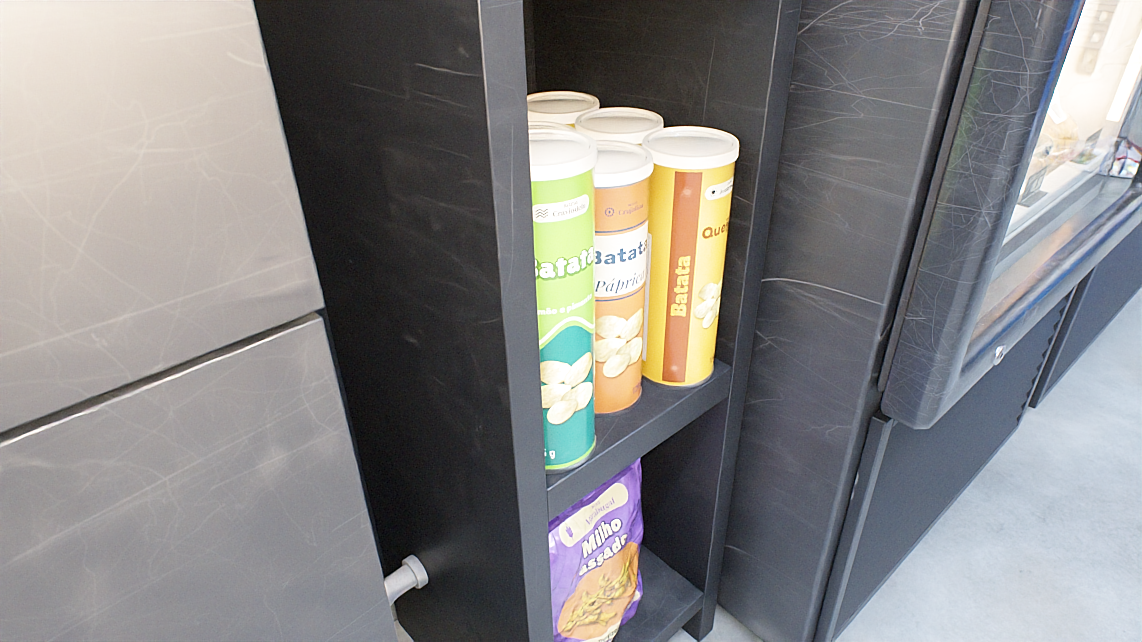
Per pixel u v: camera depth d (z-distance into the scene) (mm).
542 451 546
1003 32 474
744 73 575
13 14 166
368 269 595
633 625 855
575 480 594
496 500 579
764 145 590
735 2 558
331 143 555
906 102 534
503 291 452
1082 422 1297
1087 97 962
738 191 623
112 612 241
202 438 238
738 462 819
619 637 842
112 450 220
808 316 671
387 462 750
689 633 952
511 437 516
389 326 607
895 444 745
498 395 507
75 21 174
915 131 537
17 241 183
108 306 203
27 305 190
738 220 634
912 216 567
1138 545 1069
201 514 249
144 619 250
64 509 217
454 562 712
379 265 575
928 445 851
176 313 217
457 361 535
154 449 229
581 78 712
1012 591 1005
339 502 290
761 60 560
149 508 235
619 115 654
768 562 846
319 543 291
